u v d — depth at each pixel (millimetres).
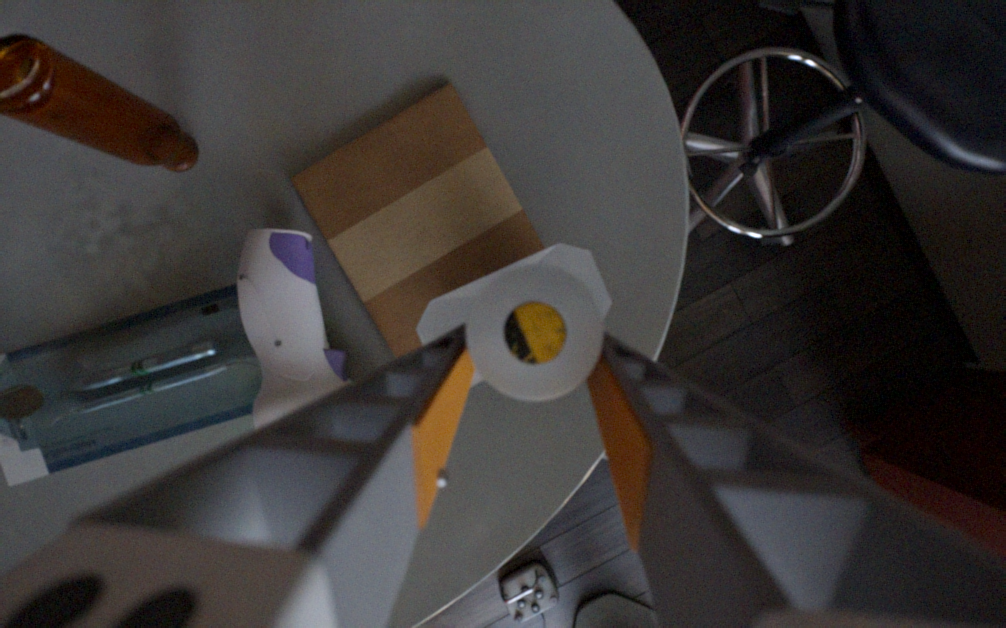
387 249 231
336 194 230
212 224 235
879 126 974
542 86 231
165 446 242
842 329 1078
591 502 1103
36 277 237
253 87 231
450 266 232
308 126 232
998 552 764
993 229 872
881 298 1074
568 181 233
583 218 234
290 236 213
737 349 1082
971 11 447
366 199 230
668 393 57
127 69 231
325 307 237
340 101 231
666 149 232
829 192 1060
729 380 1086
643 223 235
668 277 235
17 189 234
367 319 238
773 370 1084
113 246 236
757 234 862
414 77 231
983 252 911
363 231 231
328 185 230
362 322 238
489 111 232
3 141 233
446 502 243
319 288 237
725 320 1078
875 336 1079
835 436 1093
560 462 242
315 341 211
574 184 234
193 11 229
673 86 1048
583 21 229
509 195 230
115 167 234
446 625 1121
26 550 245
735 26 1040
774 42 1042
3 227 235
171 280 237
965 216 907
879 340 1080
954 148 470
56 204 235
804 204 1062
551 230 235
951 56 446
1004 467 774
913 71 452
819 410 1089
